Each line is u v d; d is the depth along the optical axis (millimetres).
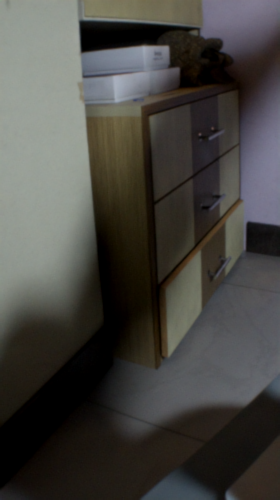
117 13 923
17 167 715
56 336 857
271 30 1292
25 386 783
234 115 1351
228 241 1351
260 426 425
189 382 972
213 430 833
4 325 723
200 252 1137
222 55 1313
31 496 707
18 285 747
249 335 1113
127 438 832
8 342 735
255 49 1338
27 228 754
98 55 1065
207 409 889
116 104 894
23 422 766
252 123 1423
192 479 374
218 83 1303
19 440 759
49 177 792
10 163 699
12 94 682
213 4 1355
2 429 720
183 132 1010
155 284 962
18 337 757
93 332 977
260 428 422
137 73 974
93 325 975
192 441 813
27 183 742
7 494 709
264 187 1472
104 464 774
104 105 896
